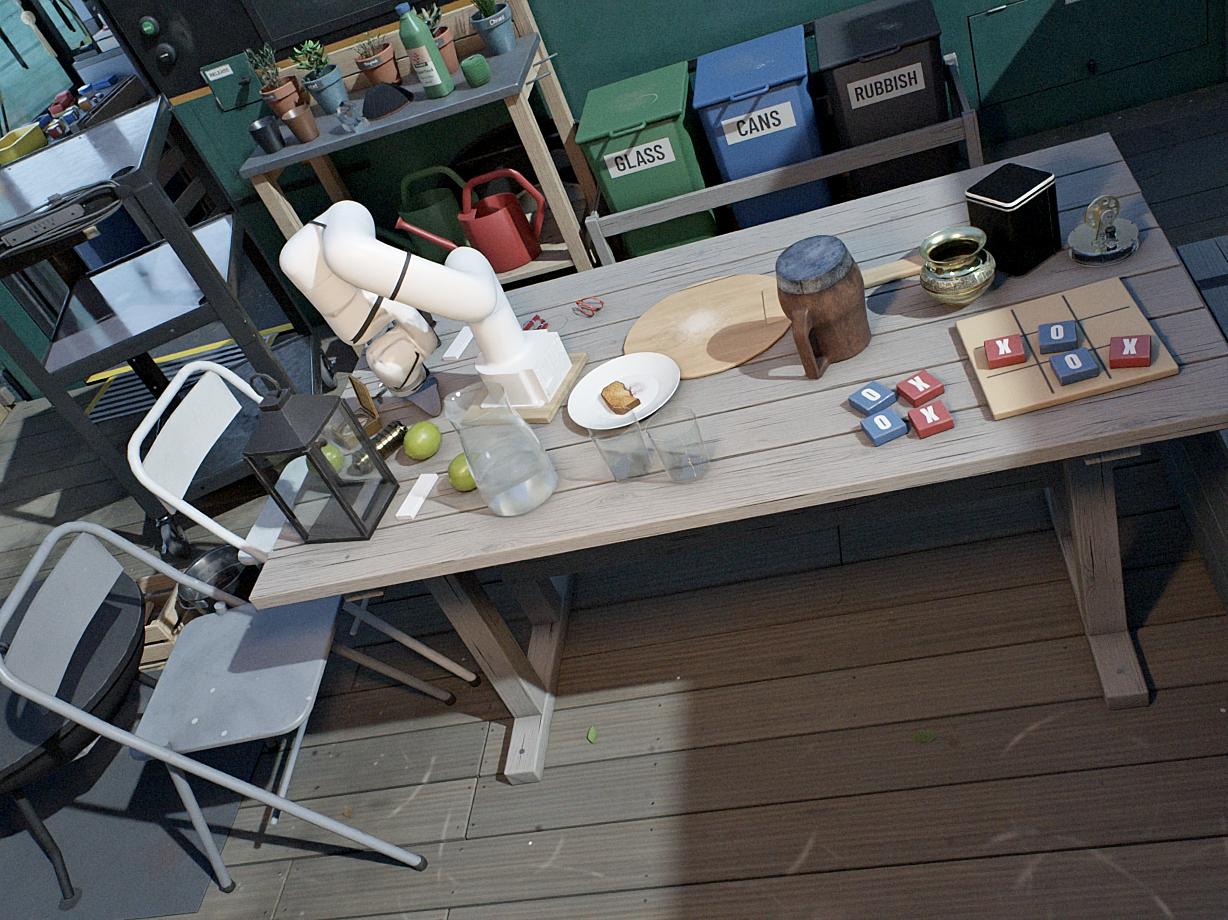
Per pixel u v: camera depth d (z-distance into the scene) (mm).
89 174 2890
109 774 2731
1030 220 1707
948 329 1719
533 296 2260
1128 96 3472
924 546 2403
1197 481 2006
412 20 3108
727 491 1609
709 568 2573
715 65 3302
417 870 2211
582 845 2128
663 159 3265
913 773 2007
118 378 4517
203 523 2307
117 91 4926
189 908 2332
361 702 2629
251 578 2866
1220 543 1926
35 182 3015
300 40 3568
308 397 1749
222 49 3615
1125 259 1697
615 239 3852
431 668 2636
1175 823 1788
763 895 1929
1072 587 2163
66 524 2123
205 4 3523
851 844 1945
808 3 3365
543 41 3507
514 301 2271
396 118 3228
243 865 2393
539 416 1894
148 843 2512
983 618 2210
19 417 4567
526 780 2272
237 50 3613
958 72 3391
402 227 3548
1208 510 1966
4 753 2201
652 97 3282
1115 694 1942
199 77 3685
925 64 3021
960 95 3186
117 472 3184
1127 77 3434
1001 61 3429
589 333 2075
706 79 3244
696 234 3429
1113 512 1841
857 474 1543
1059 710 2004
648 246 3471
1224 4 3274
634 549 2198
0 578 3640
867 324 1743
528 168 3835
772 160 3243
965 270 1695
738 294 1986
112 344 3011
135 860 2487
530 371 1876
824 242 1686
